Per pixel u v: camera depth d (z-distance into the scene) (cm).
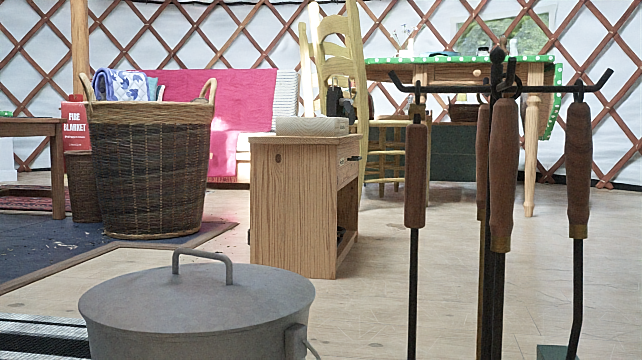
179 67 514.0
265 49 509.5
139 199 199.9
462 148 375.2
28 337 113.1
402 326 121.8
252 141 157.3
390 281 156.4
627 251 195.6
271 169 157.8
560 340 114.5
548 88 54.0
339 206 206.5
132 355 52.0
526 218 262.6
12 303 135.2
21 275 156.0
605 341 114.2
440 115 465.0
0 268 163.3
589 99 392.9
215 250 192.5
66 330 116.6
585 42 392.6
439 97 465.6
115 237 206.2
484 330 57.1
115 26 498.7
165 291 58.3
